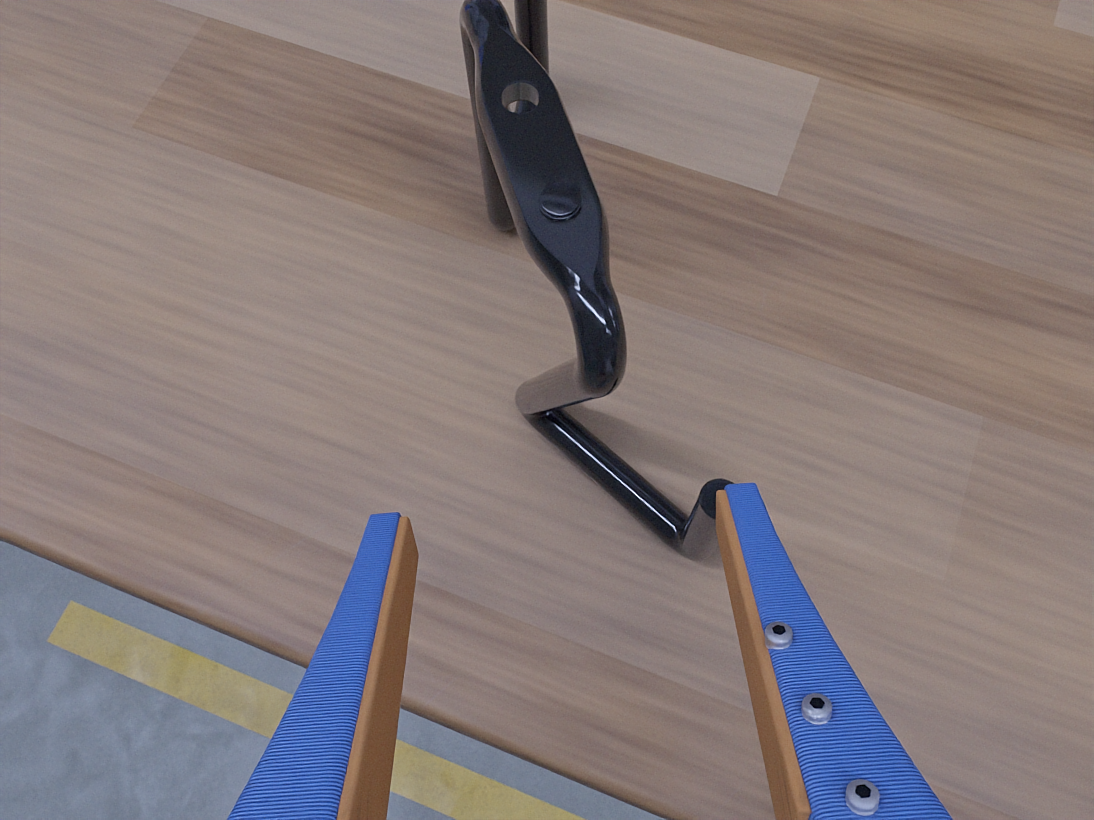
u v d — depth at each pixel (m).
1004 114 0.253
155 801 1.003
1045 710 0.195
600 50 0.262
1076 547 0.208
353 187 0.245
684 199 0.243
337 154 0.249
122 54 0.262
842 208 0.242
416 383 0.224
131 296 0.233
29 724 1.033
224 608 0.204
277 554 0.208
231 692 1.045
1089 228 0.239
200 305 0.232
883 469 0.215
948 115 0.253
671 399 0.222
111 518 0.211
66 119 0.253
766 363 0.225
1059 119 0.252
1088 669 0.198
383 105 0.255
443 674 0.198
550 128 0.154
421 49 0.262
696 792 0.189
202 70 0.260
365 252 0.237
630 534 0.210
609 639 0.201
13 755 1.021
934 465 0.216
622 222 0.241
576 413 0.221
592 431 0.219
